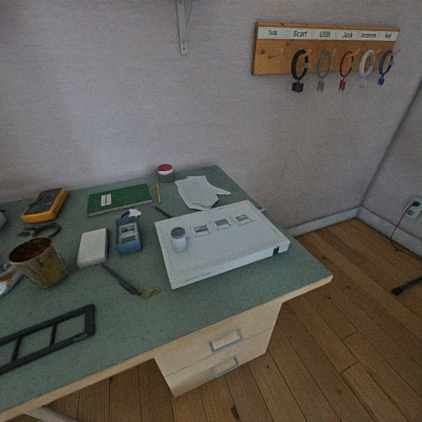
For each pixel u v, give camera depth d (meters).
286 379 0.888
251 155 1.062
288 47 0.817
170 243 0.503
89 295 0.429
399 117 1.322
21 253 0.422
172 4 0.639
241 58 0.794
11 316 0.396
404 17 0.951
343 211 1.697
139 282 0.453
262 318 0.672
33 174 0.753
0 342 0.351
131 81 0.708
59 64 0.621
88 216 0.650
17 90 0.618
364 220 1.739
